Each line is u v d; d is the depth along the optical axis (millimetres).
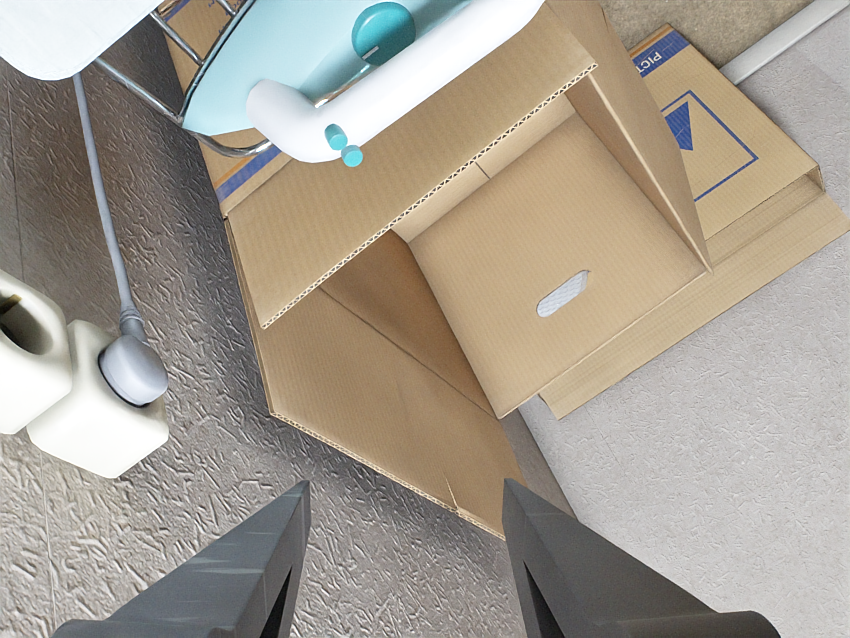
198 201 928
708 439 1632
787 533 1493
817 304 1648
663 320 1624
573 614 137
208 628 116
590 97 979
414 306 1227
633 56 1848
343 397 817
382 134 749
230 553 148
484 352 1287
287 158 814
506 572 1075
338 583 678
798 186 1617
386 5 549
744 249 1610
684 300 1621
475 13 509
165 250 778
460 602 879
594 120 1166
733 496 1564
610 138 1130
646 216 1242
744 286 1583
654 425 1695
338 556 706
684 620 117
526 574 165
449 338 1285
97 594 446
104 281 648
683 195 1137
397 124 745
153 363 506
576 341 1214
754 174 1579
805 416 1566
